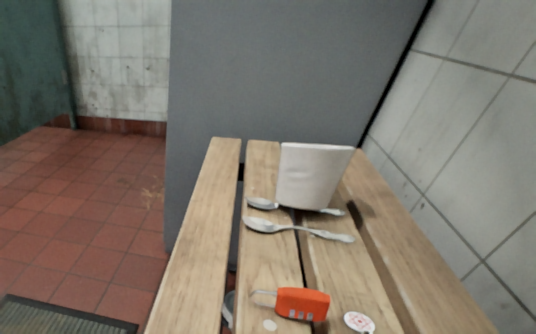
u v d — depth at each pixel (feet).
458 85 1.261
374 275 0.979
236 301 0.939
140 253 3.329
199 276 0.988
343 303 0.888
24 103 5.065
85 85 6.231
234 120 2.201
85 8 5.321
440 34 1.446
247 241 1.134
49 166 5.269
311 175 1.126
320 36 1.754
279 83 1.967
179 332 0.817
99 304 2.756
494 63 1.099
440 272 0.985
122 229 3.703
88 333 2.487
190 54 2.011
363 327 0.808
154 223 3.796
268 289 0.937
